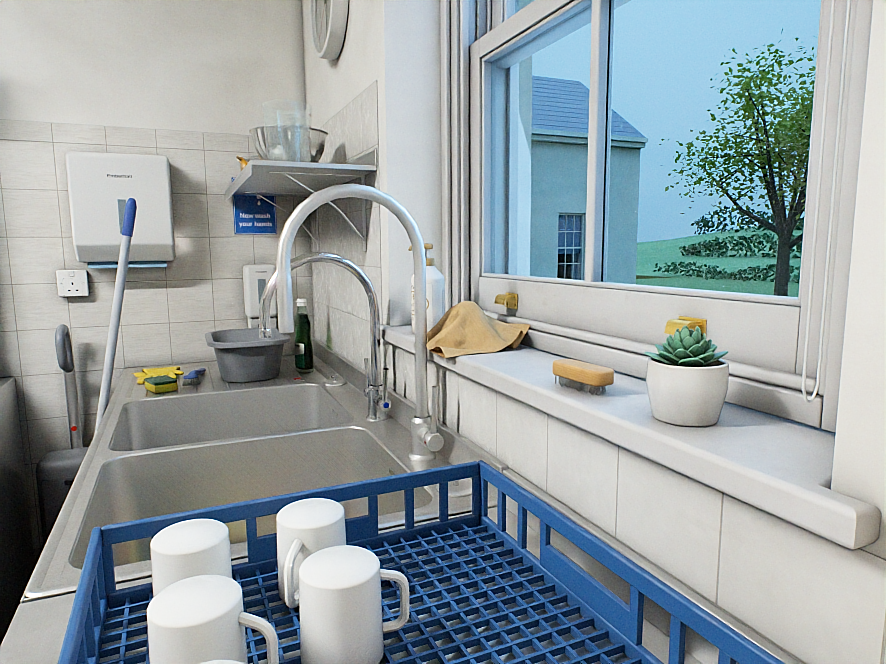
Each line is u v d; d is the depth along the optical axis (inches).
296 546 25.84
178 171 81.75
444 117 54.85
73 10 74.86
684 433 24.14
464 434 43.69
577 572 26.52
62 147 76.13
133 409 64.10
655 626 25.74
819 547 19.23
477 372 38.59
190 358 85.35
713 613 22.76
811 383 25.15
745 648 18.64
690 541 24.26
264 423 70.13
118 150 78.62
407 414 53.19
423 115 55.55
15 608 70.89
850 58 22.88
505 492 31.89
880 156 16.91
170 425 66.07
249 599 27.93
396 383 57.21
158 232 77.13
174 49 79.80
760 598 21.39
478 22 53.31
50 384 78.86
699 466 22.15
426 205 56.71
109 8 76.34
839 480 18.57
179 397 66.19
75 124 76.38
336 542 26.93
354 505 54.92
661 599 21.83
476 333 43.51
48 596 28.37
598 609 25.32
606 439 27.12
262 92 84.82
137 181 75.46
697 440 23.27
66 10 74.57
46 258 76.93
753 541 21.51
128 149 79.06
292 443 52.53
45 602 27.81
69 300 78.53
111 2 76.34
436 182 56.46
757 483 19.91
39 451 79.32
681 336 25.37
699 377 24.28
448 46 53.89
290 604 25.34
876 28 16.80
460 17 52.63
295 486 52.96
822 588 19.23
